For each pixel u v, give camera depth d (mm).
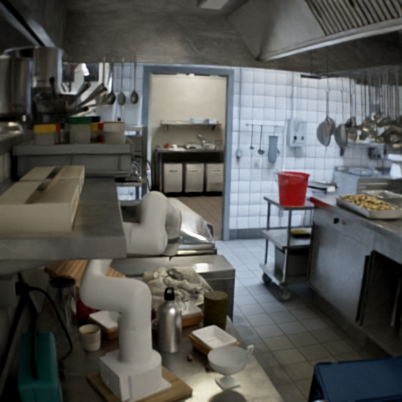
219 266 1930
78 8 2960
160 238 1089
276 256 3955
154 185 8723
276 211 5625
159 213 1102
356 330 2957
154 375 961
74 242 689
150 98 5088
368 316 2795
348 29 2066
